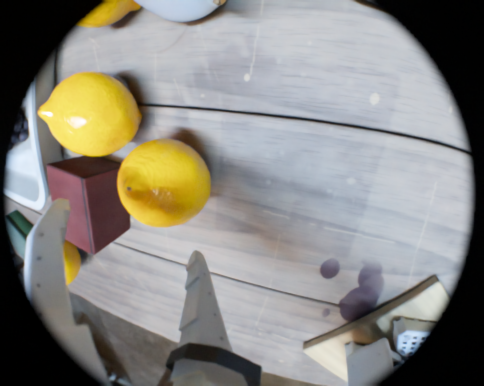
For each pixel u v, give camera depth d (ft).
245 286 0.679
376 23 0.351
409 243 0.487
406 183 0.444
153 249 0.736
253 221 0.586
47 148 0.620
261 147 0.507
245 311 0.722
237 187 0.562
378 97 0.403
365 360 0.451
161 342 5.967
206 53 0.463
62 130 0.374
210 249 0.664
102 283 0.929
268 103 0.468
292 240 0.573
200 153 0.557
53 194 0.542
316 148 0.474
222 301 0.735
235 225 0.606
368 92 0.405
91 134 0.394
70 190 0.513
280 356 0.769
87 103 0.369
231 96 0.484
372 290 0.558
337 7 0.361
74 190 0.508
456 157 0.390
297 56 0.418
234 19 0.422
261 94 0.465
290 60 0.425
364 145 0.443
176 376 0.228
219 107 0.503
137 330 6.122
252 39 0.428
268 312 0.695
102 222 0.585
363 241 0.519
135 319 0.961
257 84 0.460
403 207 0.463
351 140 0.448
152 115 0.555
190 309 0.284
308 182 0.506
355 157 0.457
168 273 0.760
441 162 0.405
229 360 0.213
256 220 0.582
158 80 0.516
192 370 0.209
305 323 0.670
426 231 0.464
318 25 0.385
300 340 0.706
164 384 6.059
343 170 0.475
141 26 0.476
